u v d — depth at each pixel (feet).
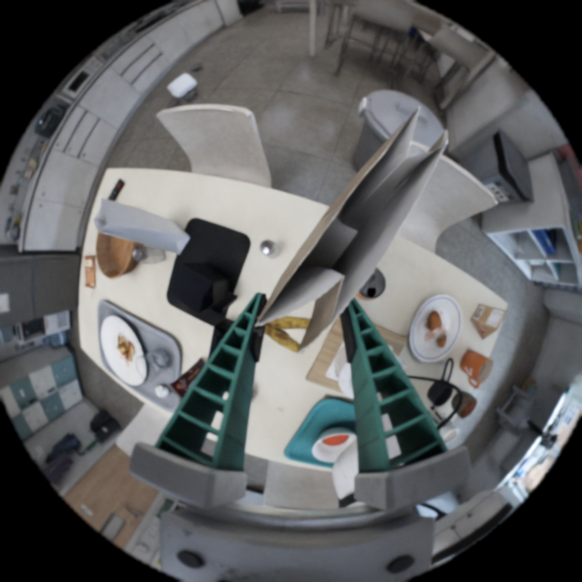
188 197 1.450
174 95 3.331
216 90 3.430
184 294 1.170
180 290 1.169
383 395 0.215
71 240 3.501
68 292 3.660
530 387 3.457
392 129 1.930
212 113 1.250
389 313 1.480
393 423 0.187
